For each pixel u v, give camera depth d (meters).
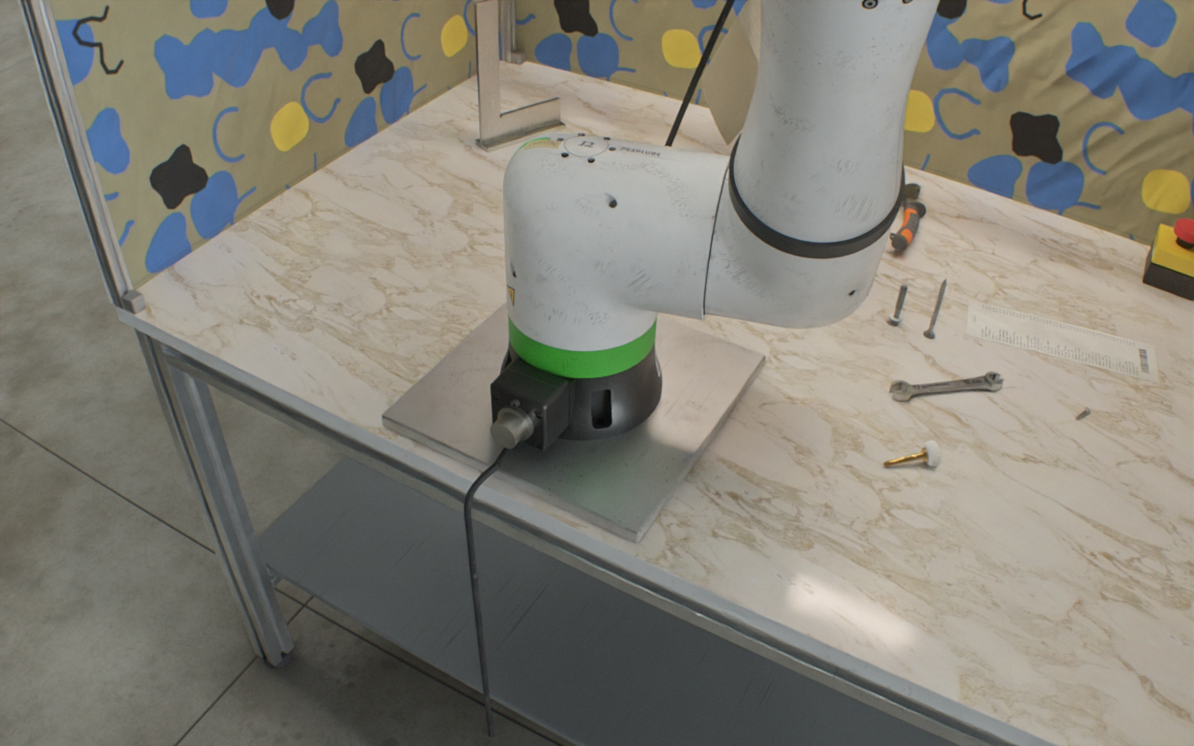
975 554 0.806
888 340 1.022
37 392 2.005
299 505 1.476
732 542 0.815
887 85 0.528
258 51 1.097
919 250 1.155
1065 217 1.231
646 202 0.738
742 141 0.650
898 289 1.092
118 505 1.772
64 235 2.475
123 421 1.943
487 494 0.863
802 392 0.957
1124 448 0.904
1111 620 0.752
